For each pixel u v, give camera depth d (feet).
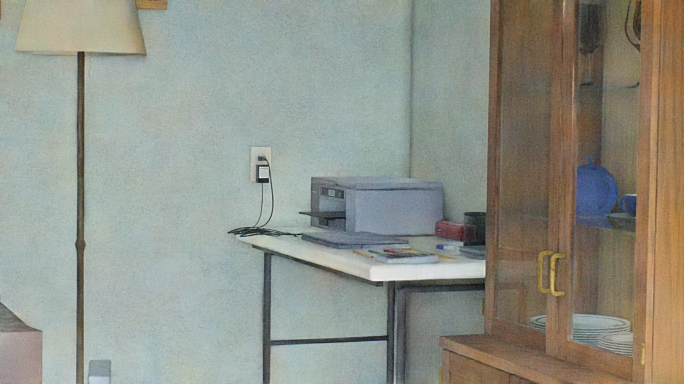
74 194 15.944
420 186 15.644
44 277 15.886
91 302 16.076
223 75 16.433
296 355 16.920
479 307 15.575
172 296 16.381
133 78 16.090
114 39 14.741
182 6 16.229
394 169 17.200
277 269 16.781
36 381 11.959
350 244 14.250
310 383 16.998
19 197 15.746
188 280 16.433
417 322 17.080
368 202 15.452
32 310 15.863
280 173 16.727
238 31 16.462
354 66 16.956
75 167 15.931
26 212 15.780
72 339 16.029
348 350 17.135
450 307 16.243
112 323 16.168
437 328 16.566
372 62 17.029
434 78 16.587
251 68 16.538
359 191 15.411
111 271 16.131
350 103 16.966
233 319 16.637
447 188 16.290
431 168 16.682
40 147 15.791
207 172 16.435
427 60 16.760
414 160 17.122
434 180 16.609
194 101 16.337
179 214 16.354
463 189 15.913
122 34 14.823
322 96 16.845
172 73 16.234
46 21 14.672
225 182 16.512
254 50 16.538
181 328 16.437
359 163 17.046
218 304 16.567
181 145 16.316
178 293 16.402
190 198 16.386
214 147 16.445
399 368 13.173
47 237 15.872
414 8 17.088
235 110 16.503
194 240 16.429
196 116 16.355
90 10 14.672
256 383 16.775
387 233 15.545
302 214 16.845
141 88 16.126
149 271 16.275
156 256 16.292
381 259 13.061
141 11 16.077
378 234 15.043
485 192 15.422
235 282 16.620
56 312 15.952
